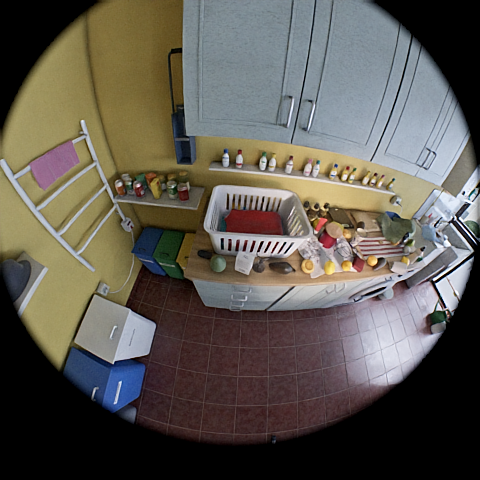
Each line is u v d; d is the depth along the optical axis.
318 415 0.456
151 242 1.237
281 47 0.312
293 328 1.106
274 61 0.344
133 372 0.574
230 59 0.349
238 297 0.888
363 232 0.768
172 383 0.682
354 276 0.651
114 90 0.621
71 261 0.597
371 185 0.861
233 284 0.719
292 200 0.852
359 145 0.479
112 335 0.555
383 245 0.805
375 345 0.826
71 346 0.420
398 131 0.403
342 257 0.751
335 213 1.028
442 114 0.281
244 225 0.875
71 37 0.287
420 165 0.468
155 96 0.671
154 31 0.435
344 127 0.448
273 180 0.993
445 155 0.388
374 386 0.515
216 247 0.697
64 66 0.344
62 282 0.507
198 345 0.968
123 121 0.755
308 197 1.063
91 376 0.330
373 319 1.044
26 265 0.270
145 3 0.321
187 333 1.038
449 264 0.736
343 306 1.223
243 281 0.649
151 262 1.224
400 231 0.828
